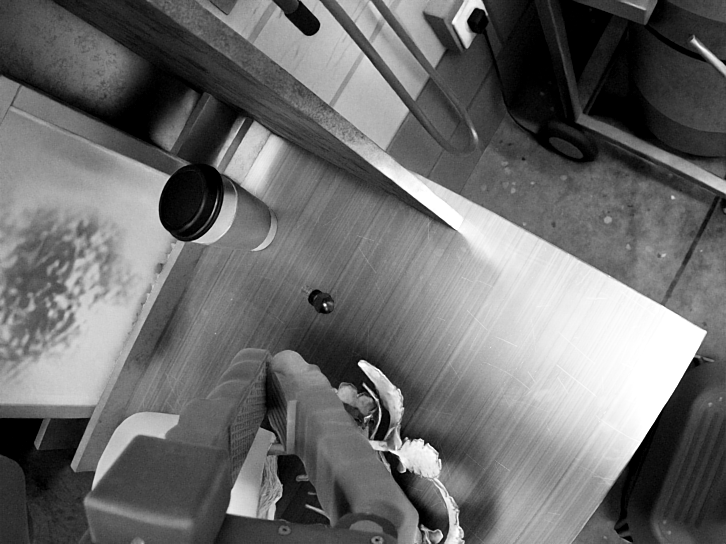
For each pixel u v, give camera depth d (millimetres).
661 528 860
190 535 119
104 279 478
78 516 470
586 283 370
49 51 419
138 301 519
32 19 391
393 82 723
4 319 408
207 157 529
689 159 1149
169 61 381
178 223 410
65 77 444
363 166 351
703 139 1002
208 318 516
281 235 496
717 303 1066
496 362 388
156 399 528
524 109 1359
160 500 124
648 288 1143
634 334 349
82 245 447
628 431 337
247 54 224
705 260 1095
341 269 461
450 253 421
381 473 194
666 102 957
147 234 488
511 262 398
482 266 407
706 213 1111
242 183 531
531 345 379
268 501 334
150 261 524
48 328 448
